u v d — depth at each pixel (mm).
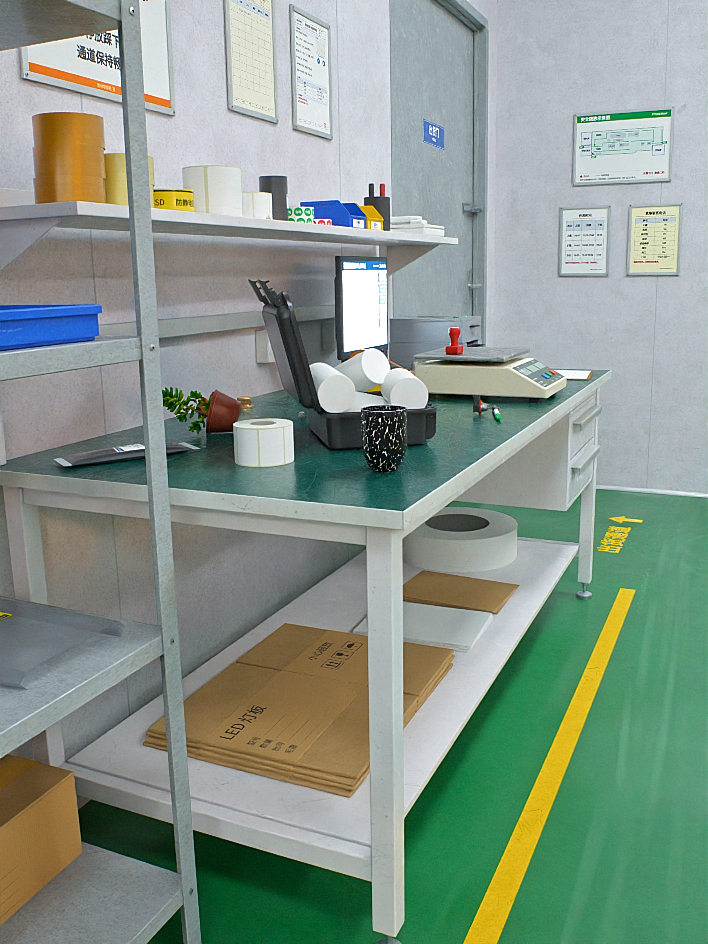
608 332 4143
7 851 1243
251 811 1445
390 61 2957
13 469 1435
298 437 1676
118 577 1848
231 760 1576
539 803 1750
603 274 4091
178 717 1272
